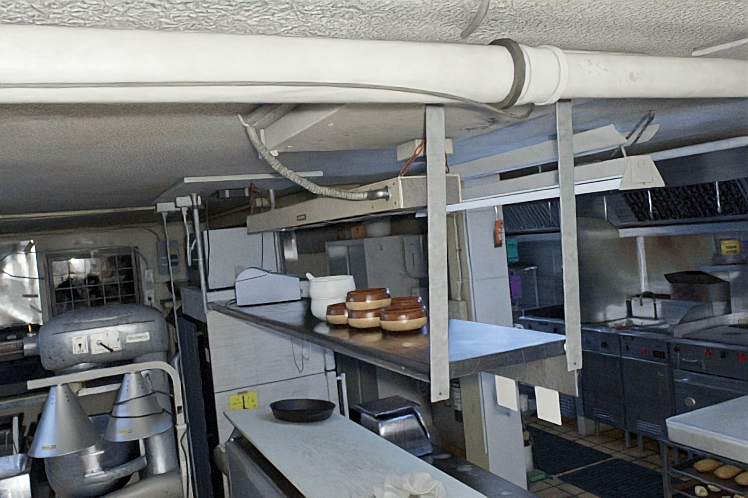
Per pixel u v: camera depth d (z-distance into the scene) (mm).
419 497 1740
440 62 777
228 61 669
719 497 2761
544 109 1306
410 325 1444
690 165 3350
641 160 1840
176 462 2604
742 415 2821
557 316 5745
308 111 1238
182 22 762
